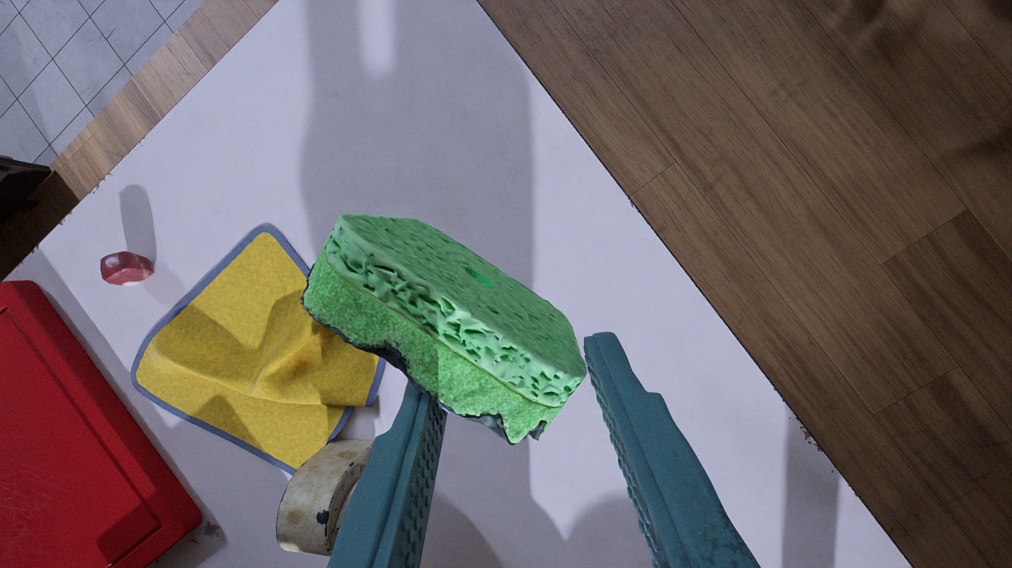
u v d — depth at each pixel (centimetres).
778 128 95.3
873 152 92.7
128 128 121.5
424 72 32.7
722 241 98.8
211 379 35.7
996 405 92.5
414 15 32.5
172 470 39.1
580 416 32.8
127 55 119.8
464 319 11.1
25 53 125.1
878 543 30.1
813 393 98.2
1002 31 87.5
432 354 11.3
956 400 93.7
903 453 96.1
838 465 98.4
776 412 30.5
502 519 34.4
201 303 37.1
